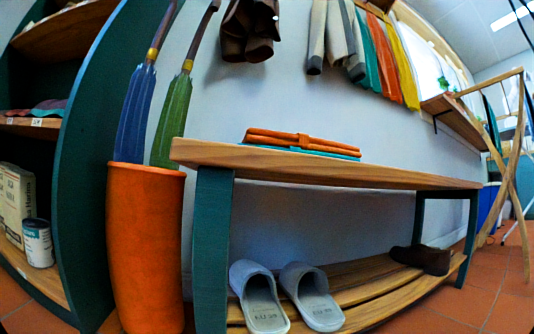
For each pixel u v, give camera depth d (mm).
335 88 681
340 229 611
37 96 325
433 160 831
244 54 524
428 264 362
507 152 1001
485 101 499
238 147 181
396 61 765
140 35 353
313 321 230
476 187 361
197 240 169
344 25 549
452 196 514
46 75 342
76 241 206
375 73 701
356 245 622
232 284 357
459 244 797
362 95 717
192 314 381
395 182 232
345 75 707
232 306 288
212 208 177
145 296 245
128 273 240
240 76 587
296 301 293
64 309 128
